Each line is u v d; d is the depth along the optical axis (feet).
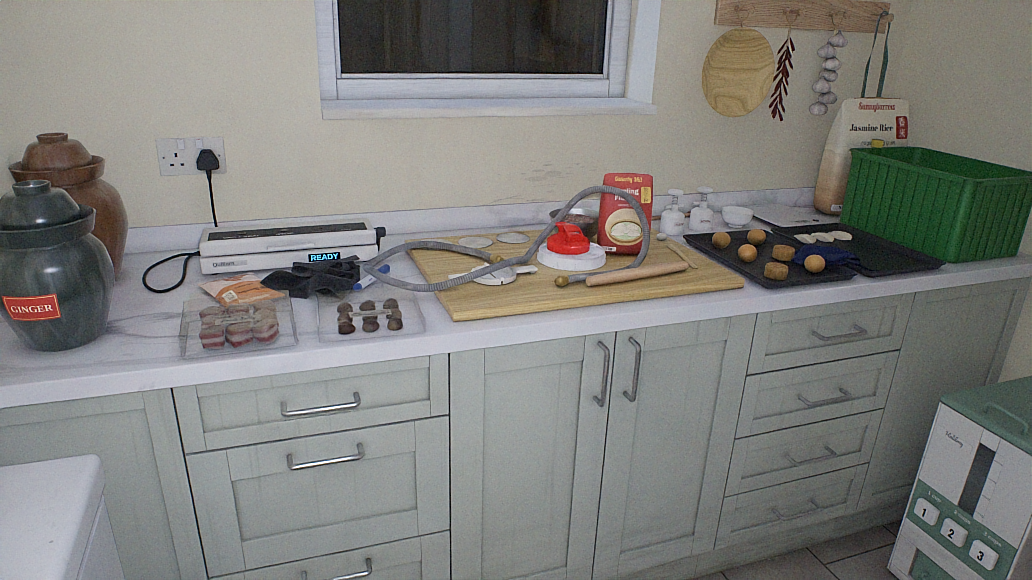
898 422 6.018
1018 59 5.872
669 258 5.249
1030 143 5.855
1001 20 5.975
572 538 5.143
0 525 2.556
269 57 5.082
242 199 5.388
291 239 4.885
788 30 6.272
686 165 6.635
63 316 3.563
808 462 5.543
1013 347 6.184
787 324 5.109
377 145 5.588
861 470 6.052
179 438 3.829
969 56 6.306
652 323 4.523
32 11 4.481
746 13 6.172
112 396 3.617
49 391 3.402
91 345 3.764
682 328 4.753
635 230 5.174
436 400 4.301
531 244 5.465
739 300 4.705
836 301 5.026
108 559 2.997
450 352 4.098
